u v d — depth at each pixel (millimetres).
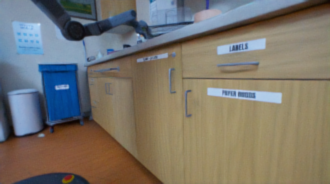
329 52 294
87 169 1160
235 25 414
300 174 352
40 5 661
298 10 327
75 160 1292
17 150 1536
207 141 558
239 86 439
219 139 515
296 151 352
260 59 387
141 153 1020
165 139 774
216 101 507
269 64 372
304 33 317
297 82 335
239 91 440
